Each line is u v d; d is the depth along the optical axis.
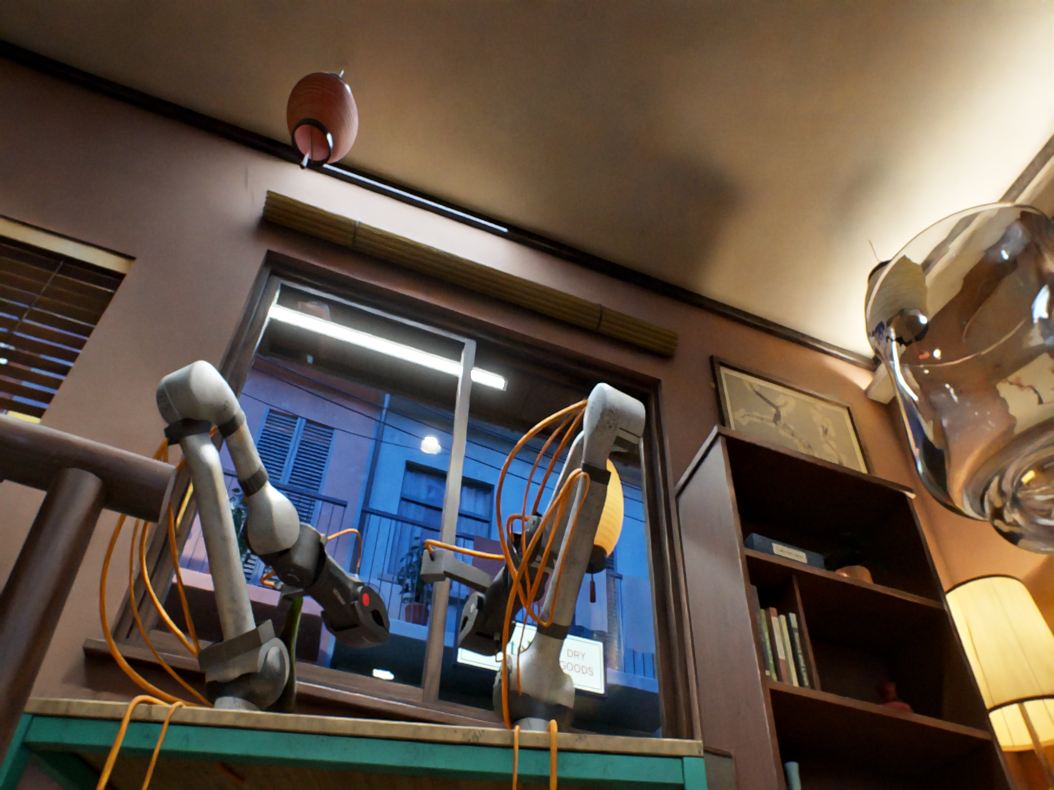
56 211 2.123
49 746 0.768
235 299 2.166
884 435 2.942
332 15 2.328
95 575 1.573
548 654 0.943
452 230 2.730
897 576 2.223
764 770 1.570
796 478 2.223
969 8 2.222
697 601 2.037
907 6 2.226
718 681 1.837
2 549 1.538
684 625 2.078
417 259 2.464
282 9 2.322
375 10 2.311
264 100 2.533
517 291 2.541
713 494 2.069
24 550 0.404
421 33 2.354
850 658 2.165
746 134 2.534
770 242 2.828
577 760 0.765
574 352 2.578
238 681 0.923
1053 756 2.088
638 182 2.682
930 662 2.033
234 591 0.954
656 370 2.668
